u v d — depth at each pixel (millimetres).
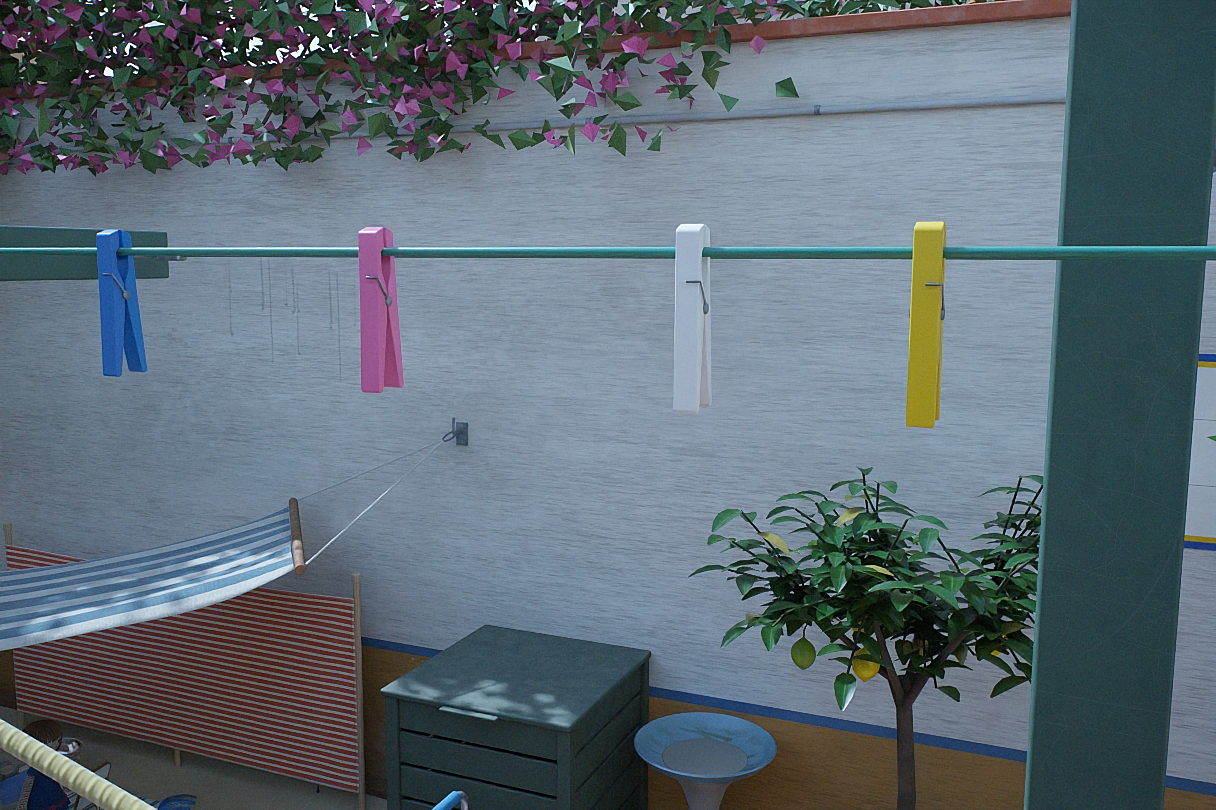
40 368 3829
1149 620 644
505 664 2868
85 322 3713
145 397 3642
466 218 3063
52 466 3864
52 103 3383
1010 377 2530
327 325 3303
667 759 2736
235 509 3541
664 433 2898
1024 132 2454
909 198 2572
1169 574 637
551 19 2819
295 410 3392
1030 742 683
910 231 2581
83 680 3679
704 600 2910
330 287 3281
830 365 2697
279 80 3265
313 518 3415
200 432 3562
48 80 3449
